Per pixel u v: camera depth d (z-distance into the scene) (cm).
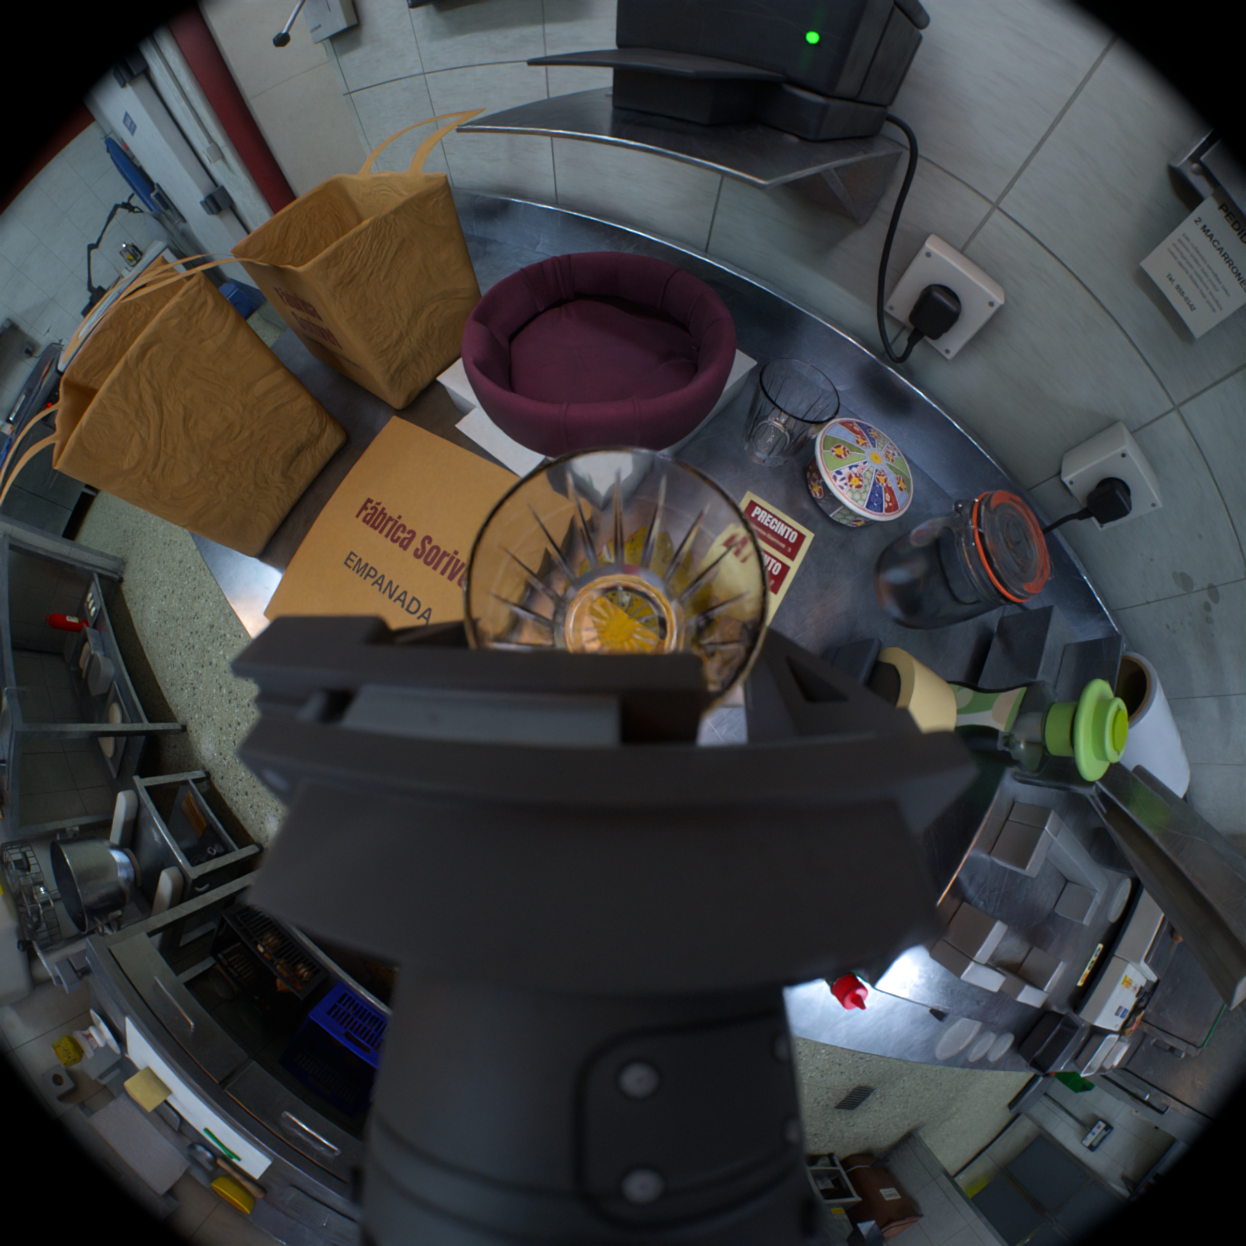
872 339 33.0
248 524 31.0
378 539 30.4
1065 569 32.8
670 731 5.7
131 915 46.3
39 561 58.6
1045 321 17.4
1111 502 19.6
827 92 7.0
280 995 73.8
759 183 8.4
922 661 36.9
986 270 18.0
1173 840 7.9
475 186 36.8
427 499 31.2
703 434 39.6
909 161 13.2
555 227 38.7
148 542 120.3
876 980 22.2
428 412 38.7
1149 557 22.1
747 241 31.0
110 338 13.5
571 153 27.8
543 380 31.7
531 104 10.0
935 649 37.2
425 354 35.1
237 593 34.0
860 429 34.1
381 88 18.2
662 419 27.3
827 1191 59.8
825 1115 91.2
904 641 37.1
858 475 32.8
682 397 26.4
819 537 38.4
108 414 11.0
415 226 22.0
